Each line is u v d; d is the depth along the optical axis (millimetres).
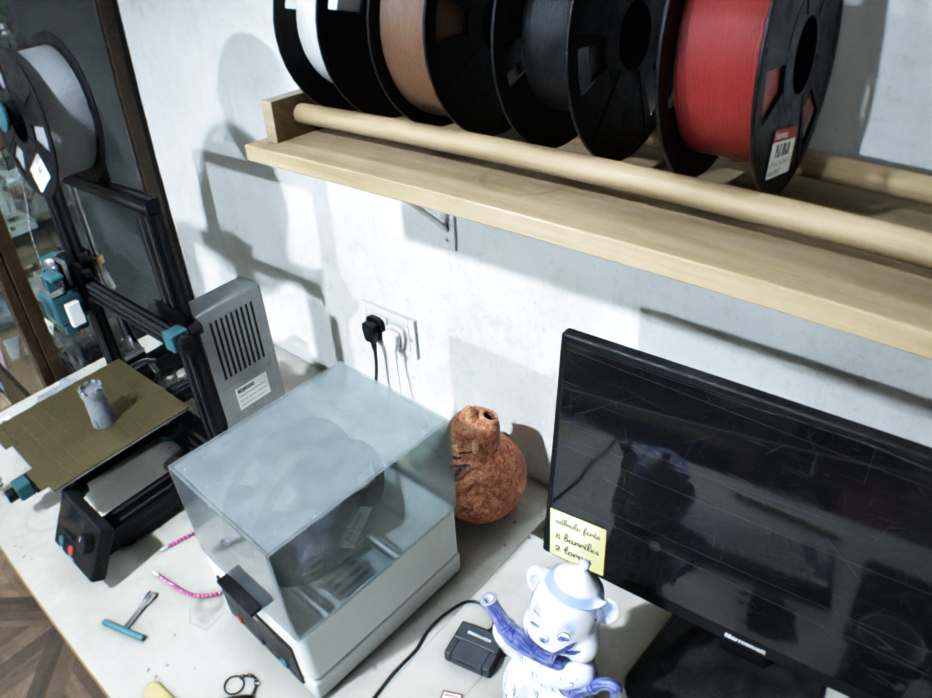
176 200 1401
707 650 773
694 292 721
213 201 1299
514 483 908
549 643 625
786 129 450
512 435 1036
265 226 1216
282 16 622
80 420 1035
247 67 1036
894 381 620
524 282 874
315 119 693
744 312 693
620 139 544
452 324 1005
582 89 498
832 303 394
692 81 422
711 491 633
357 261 1084
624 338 812
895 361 611
